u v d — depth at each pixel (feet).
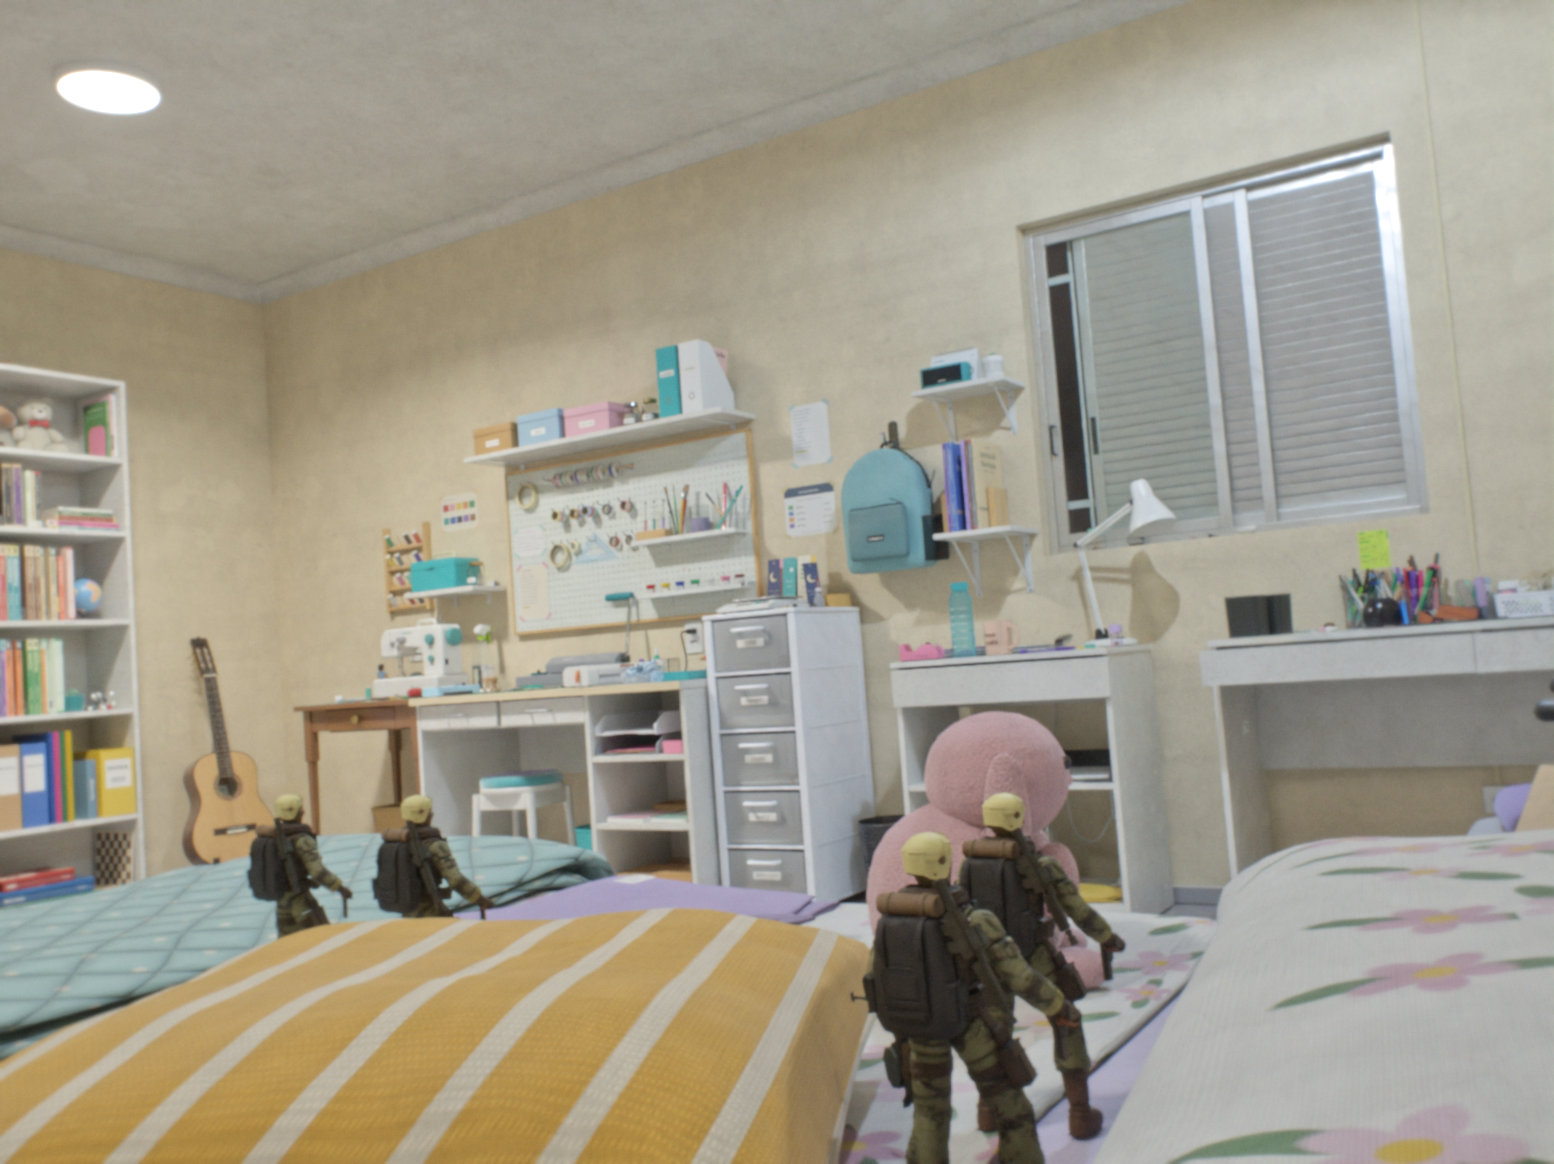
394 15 12.221
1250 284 12.528
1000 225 13.595
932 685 12.308
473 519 17.595
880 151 14.362
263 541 19.675
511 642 17.194
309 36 12.494
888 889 2.859
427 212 17.355
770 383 15.087
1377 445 12.006
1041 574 13.302
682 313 15.776
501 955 1.990
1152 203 12.954
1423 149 11.479
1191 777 12.472
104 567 16.955
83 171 15.230
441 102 14.115
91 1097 1.502
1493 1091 1.114
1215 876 12.340
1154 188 12.741
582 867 4.628
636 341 16.148
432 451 18.034
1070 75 13.213
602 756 14.092
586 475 16.363
